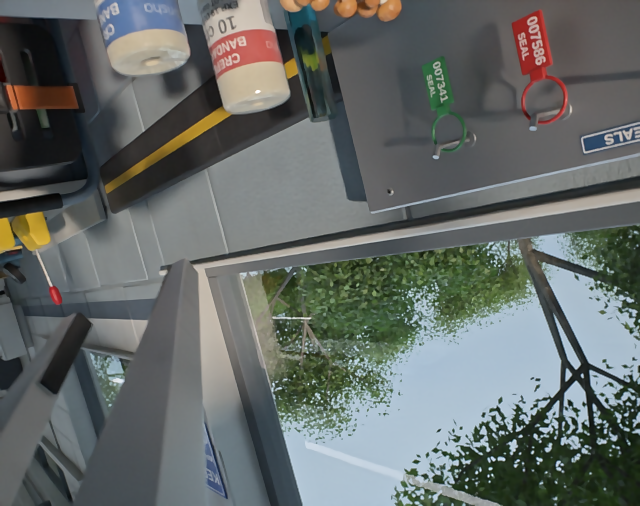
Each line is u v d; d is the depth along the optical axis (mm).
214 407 1256
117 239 1402
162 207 1126
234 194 886
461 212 548
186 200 1029
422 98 497
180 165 956
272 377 14776
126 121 1154
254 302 35275
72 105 1024
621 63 362
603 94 376
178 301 138
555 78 370
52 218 1813
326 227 725
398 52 504
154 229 1195
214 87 802
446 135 488
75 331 166
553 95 404
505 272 36650
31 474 5864
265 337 15453
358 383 13686
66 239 1825
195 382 119
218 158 853
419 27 479
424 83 491
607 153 385
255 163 815
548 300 7165
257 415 1276
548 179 467
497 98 440
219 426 1261
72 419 2752
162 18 299
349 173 662
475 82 451
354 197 667
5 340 2930
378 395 13836
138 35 293
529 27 374
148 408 104
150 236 1220
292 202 769
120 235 1376
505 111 437
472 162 474
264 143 783
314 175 715
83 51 1248
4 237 1309
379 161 560
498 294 32342
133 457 93
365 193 650
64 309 2150
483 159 465
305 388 13892
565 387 6574
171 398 104
